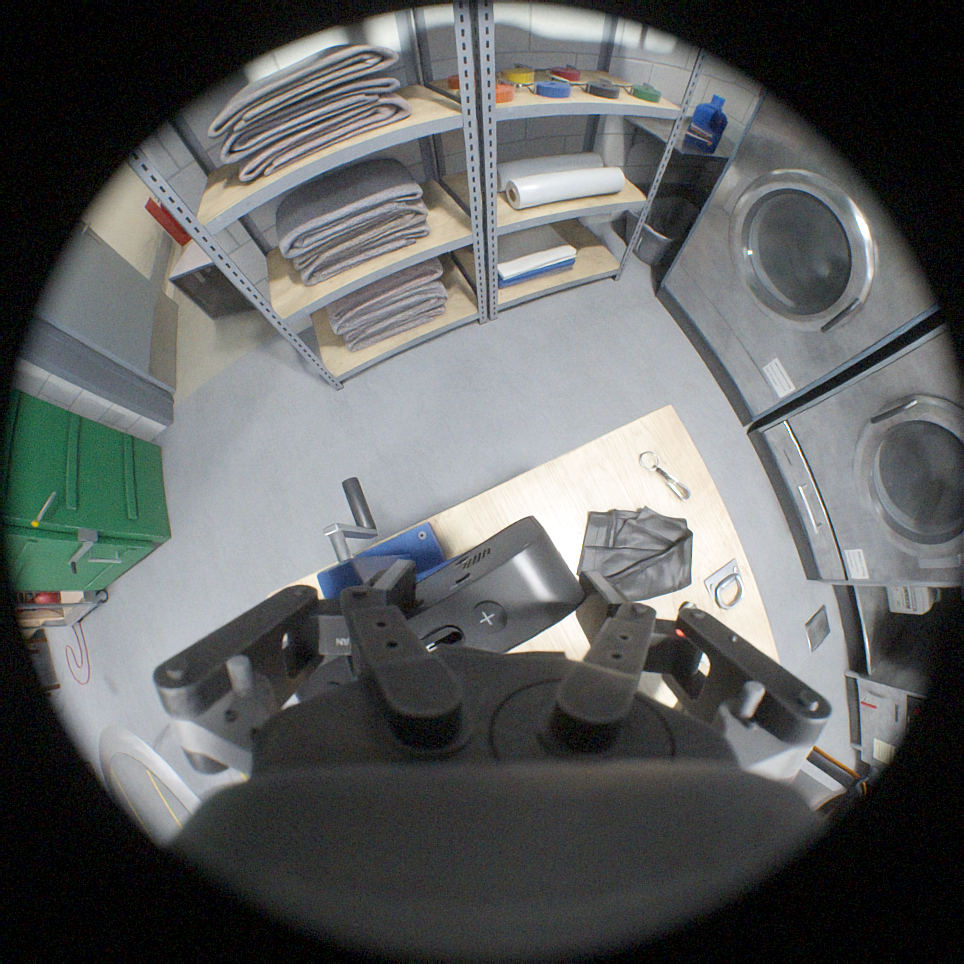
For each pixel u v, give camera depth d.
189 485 1.407
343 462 1.394
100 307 0.890
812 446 0.976
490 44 0.335
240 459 1.419
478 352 1.471
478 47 0.342
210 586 1.304
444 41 0.466
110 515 0.967
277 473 1.397
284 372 1.498
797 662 1.135
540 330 1.486
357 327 1.253
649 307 1.506
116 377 1.047
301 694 0.113
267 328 1.565
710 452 1.353
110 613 1.272
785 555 1.246
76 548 0.782
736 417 1.382
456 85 0.560
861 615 0.959
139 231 1.267
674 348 1.457
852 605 1.159
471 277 1.445
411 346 1.490
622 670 0.054
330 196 0.759
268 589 1.298
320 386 1.471
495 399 1.424
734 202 0.740
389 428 1.415
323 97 0.379
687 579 0.404
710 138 0.759
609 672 0.050
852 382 0.693
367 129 0.511
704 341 1.363
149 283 1.340
